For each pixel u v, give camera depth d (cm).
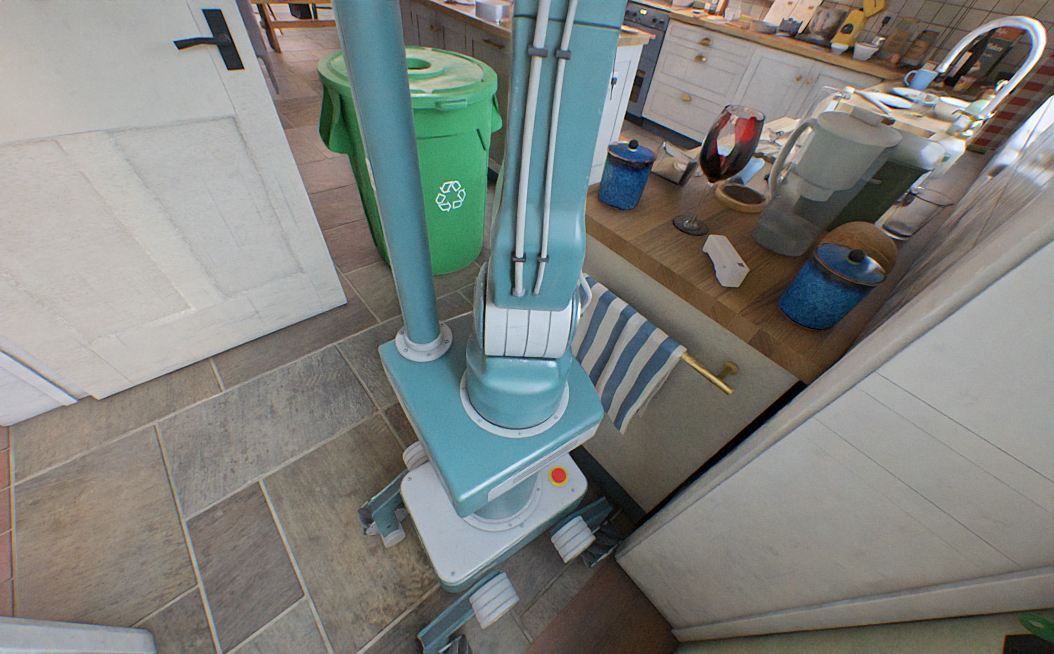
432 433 50.9
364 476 126.7
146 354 134.2
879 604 51.5
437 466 49.2
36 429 125.3
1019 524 36.9
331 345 161.2
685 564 87.4
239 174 119.6
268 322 157.2
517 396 45.8
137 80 93.7
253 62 105.3
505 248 30.6
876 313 65.9
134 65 91.9
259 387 144.2
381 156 36.5
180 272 125.4
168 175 108.7
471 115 146.3
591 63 22.6
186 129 105.6
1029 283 29.6
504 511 74.1
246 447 128.8
